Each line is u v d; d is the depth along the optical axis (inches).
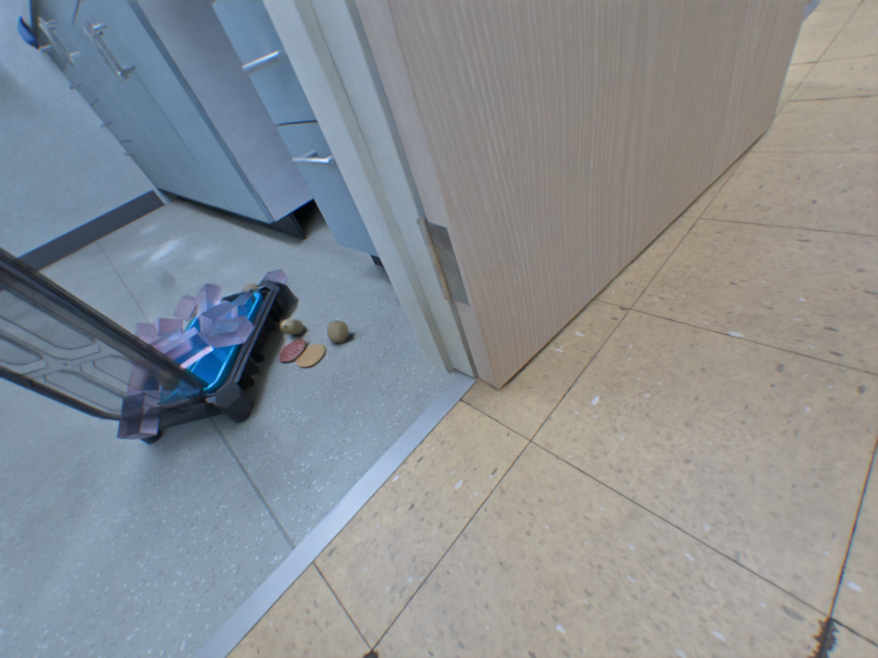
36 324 58.33
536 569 16.18
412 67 11.91
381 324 32.07
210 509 23.49
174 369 23.30
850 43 44.69
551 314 23.42
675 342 22.26
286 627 17.43
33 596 22.72
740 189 30.87
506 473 19.61
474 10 12.47
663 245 28.72
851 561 13.55
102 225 88.59
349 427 24.94
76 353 46.19
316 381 29.25
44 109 76.84
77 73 67.27
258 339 33.68
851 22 49.18
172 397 25.99
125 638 19.26
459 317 21.44
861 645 12.12
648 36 18.76
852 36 45.96
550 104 16.34
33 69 74.22
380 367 28.24
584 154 19.22
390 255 19.96
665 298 24.90
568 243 21.50
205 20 36.68
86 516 26.16
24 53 72.84
